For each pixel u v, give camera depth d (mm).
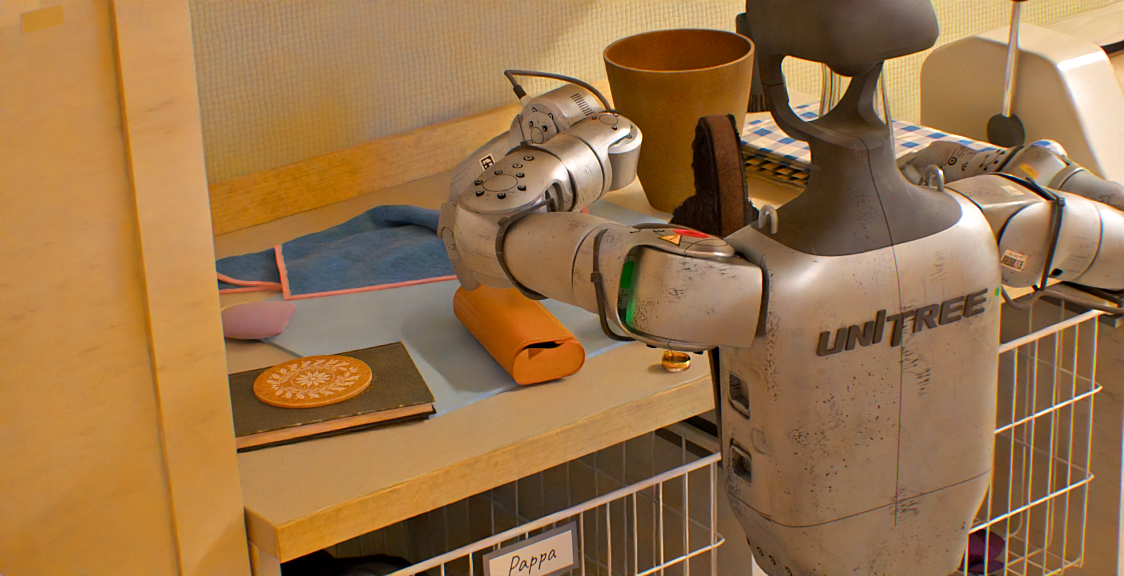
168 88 1881
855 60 1792
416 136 2713
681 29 2629
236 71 2586
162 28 1865
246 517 2026
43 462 1909
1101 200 2109
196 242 1930
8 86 1813
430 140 2725
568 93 2096
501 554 2174
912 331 1871
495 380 2218
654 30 2889
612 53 2592
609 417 2156
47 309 1878
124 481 1955
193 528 1994
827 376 1850
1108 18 2825
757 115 2871
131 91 1864
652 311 1840
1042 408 2716
